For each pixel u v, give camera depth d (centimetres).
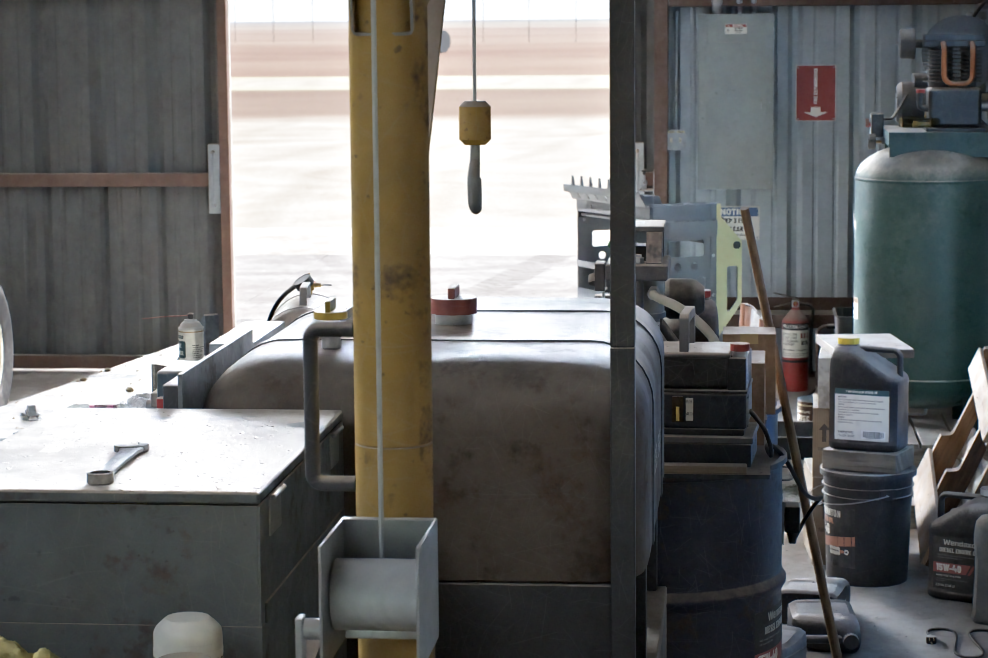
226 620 334.0
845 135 1204.1
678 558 523.2
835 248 1212.2
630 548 395.9
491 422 400.7
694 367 524.0
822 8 1197.5
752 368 548.2
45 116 1263.1
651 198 1092.7
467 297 455.8
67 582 335.7
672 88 1213.3
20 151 1264.2
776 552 540.2
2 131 1264.2
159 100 1255.6
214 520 332.4
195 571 333.6
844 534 779.1
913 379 984.7
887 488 773.7
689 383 524.6
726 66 1194.9
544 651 404.5
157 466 350.8
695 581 524.5
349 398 404.6
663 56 1188.5
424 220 272.3
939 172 973.6
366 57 268.4
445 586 404.8
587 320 459.3
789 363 1184.4
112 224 1264.0
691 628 525.7
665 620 510.3
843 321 1059.2
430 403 276.0
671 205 1036.4
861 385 775.9
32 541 335.5
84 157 1261.0
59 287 1271.2
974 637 714.8
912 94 1021.3
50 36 1254.8
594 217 1092.2
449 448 401.8
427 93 271.8
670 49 1210.9
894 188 979.3
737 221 1214.8
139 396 593.3
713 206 1043.9
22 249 1270.7
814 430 806.1
